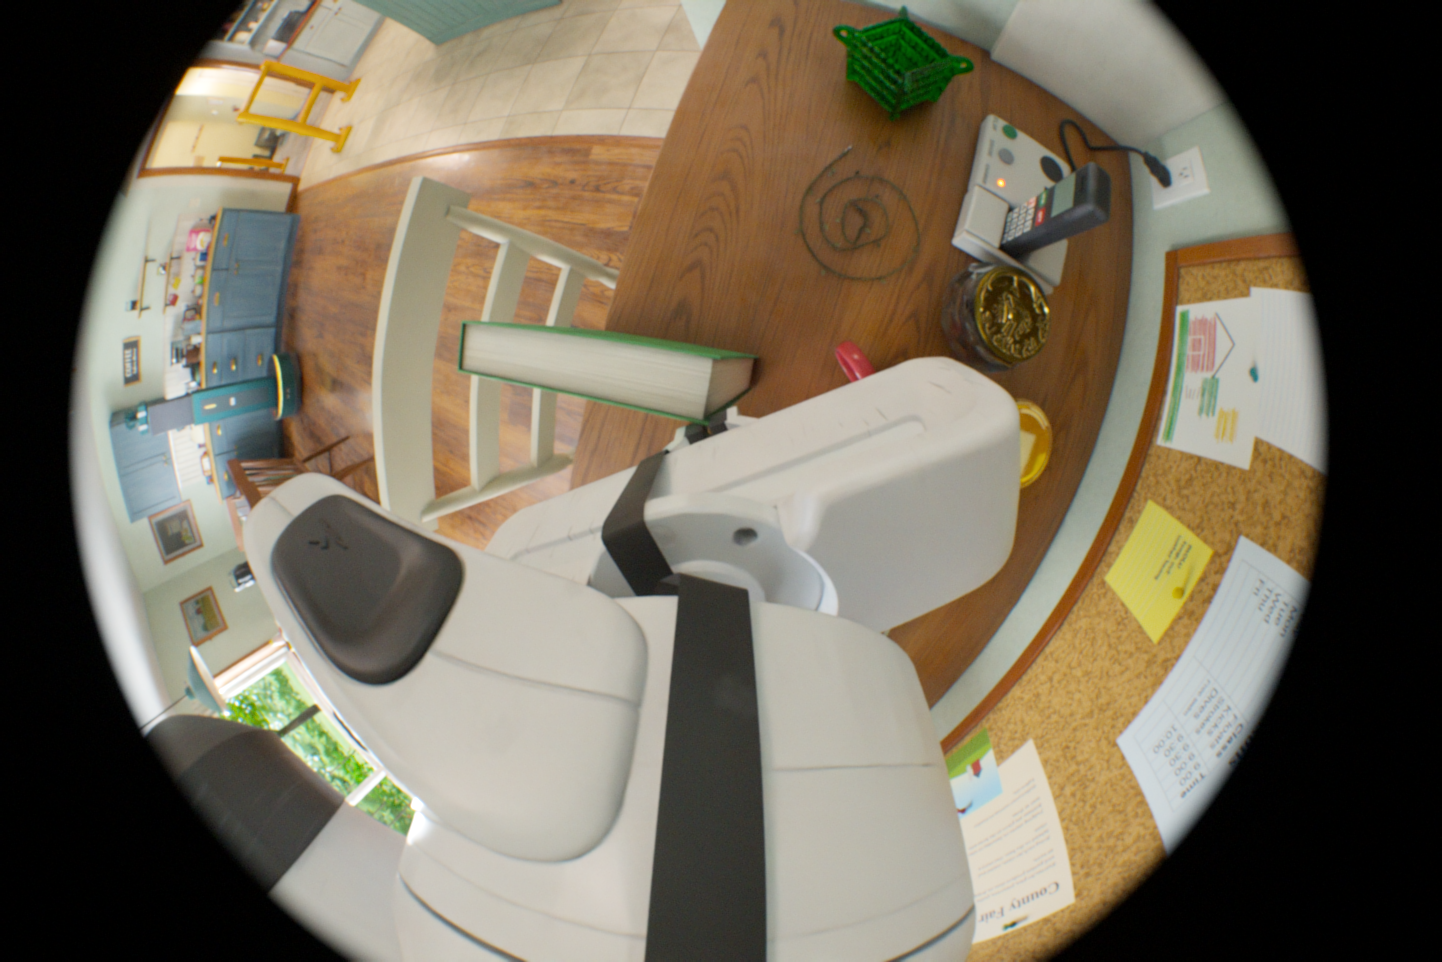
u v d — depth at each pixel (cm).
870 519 7.3
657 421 41.0
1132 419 23.0
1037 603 31.0
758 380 37.6
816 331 35.2
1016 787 17.2
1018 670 27.4
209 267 90.9
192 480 127.9
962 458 6.6
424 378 39.4
